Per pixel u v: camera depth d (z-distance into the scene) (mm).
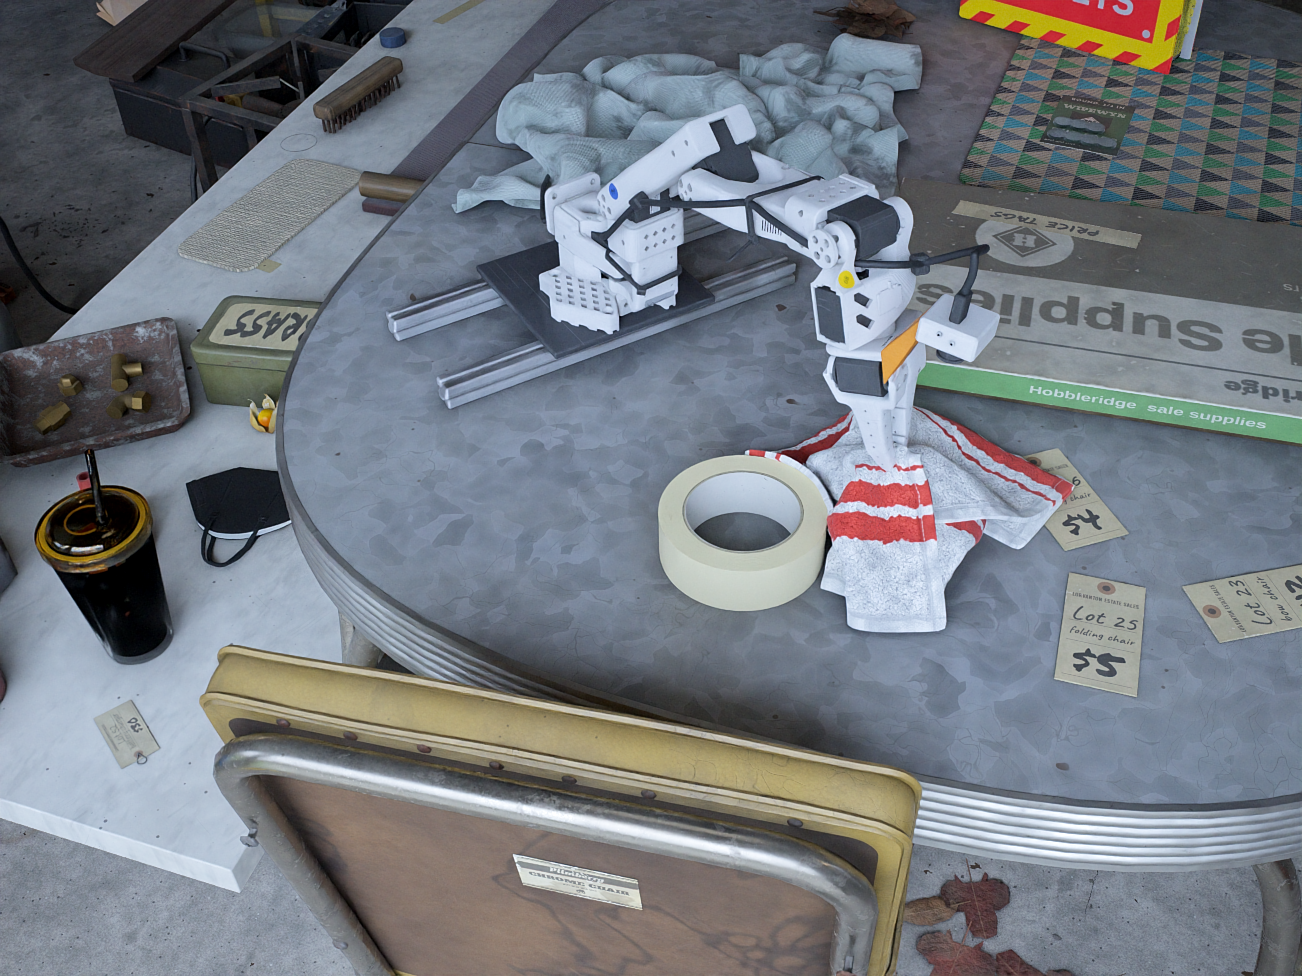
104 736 1219
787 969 841
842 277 806
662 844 661
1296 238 1154
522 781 687
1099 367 1029
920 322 776
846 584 871
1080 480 979
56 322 2488
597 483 992
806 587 906
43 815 1164
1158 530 941
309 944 1555
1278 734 811
